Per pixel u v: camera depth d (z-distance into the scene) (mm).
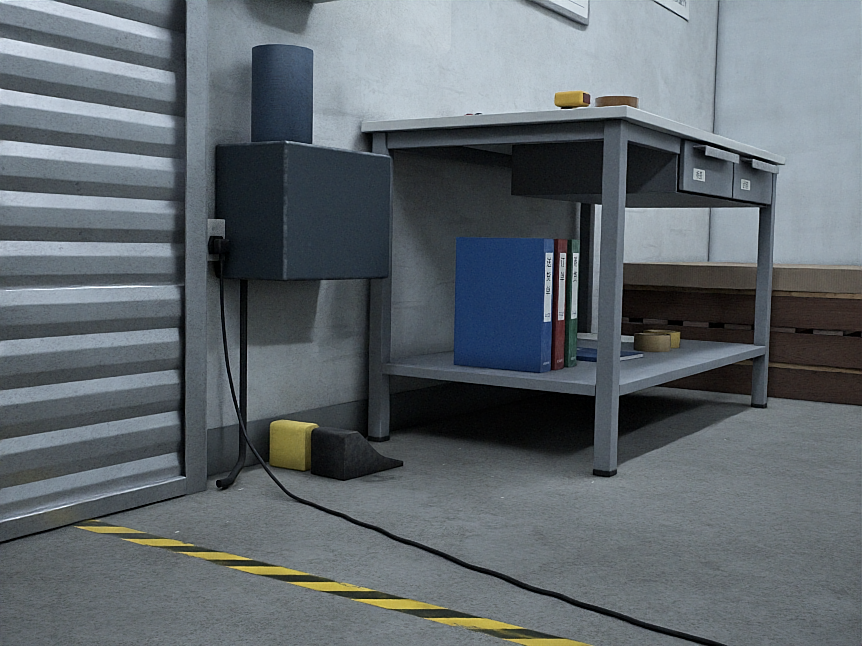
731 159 2690
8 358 1648
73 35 1737
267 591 1442
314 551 1633
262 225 2040
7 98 1633
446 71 2828
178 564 1554
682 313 3623
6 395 1653
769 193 3142
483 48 2987
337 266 2152
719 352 2980
